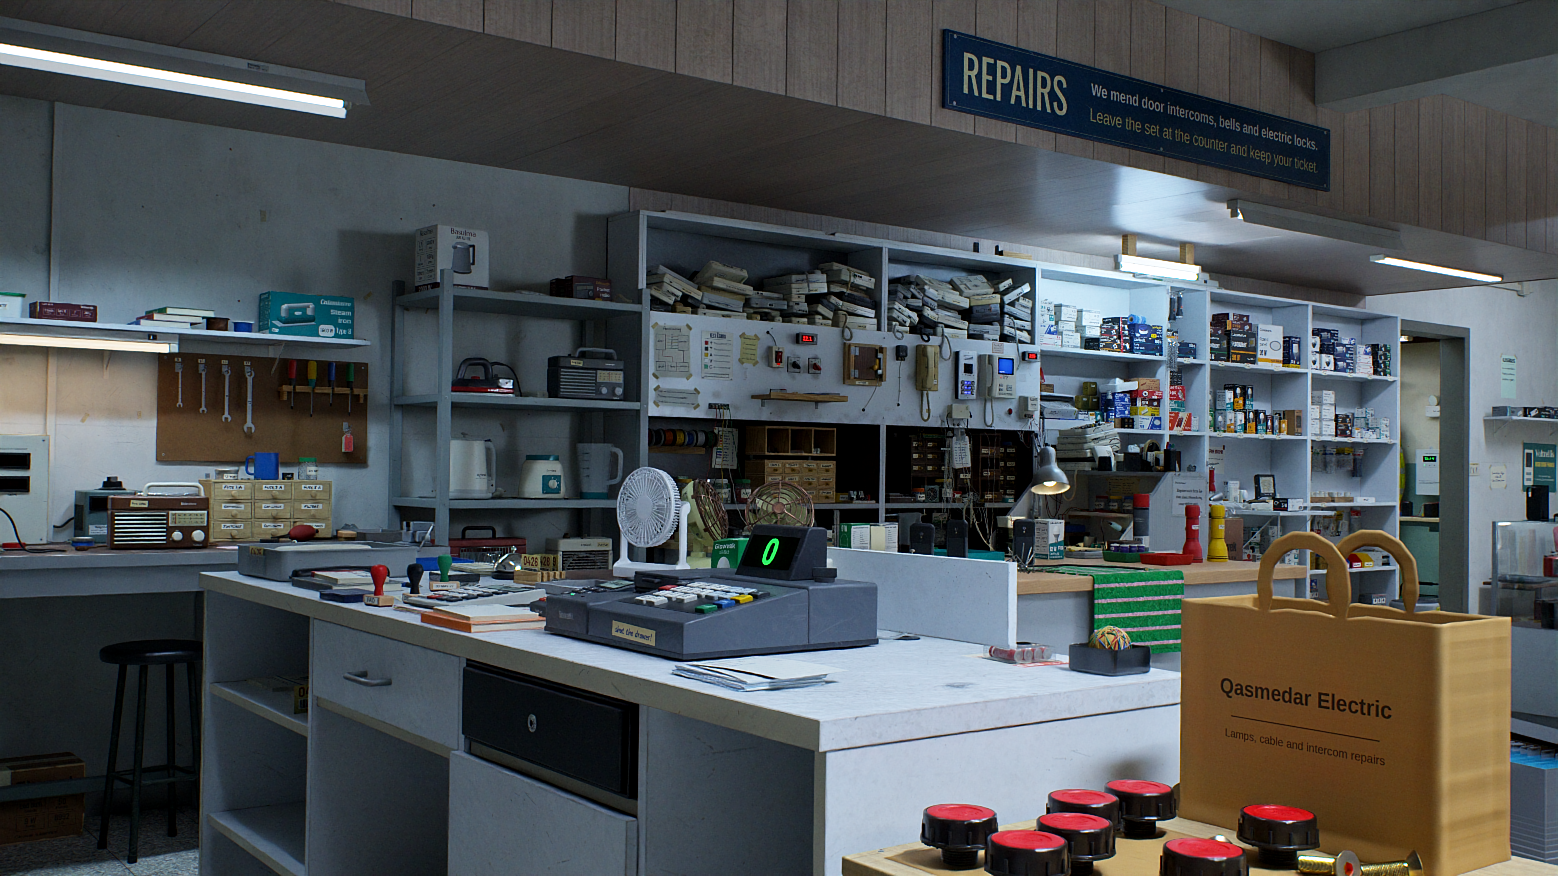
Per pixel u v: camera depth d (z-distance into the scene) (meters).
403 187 5.283
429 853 2.533
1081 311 7.143
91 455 4.649
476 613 1.997
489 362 5.082
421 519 5.317
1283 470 8.359
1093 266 7.526
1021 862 1.168
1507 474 10.105
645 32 4.071
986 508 7.039
